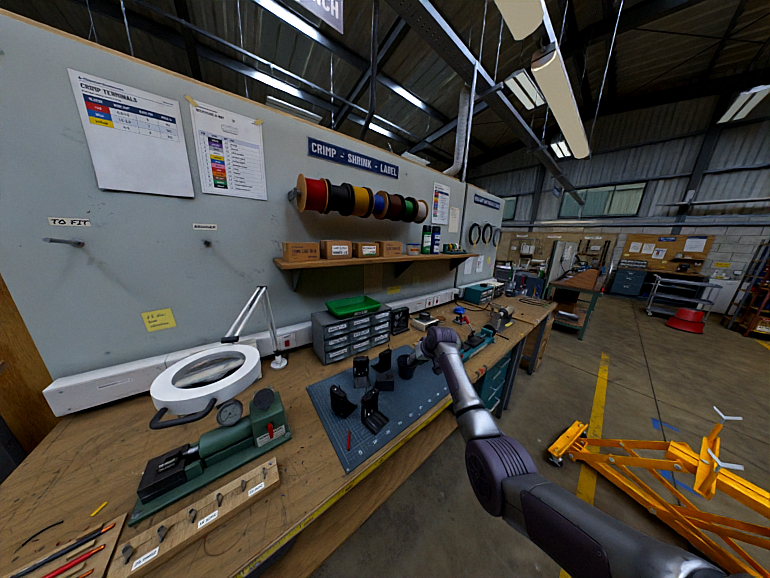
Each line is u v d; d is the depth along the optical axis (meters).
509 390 1.619
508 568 0.827
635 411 1.666
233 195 0.719
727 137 4.354
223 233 0.727
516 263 8.255
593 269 2.740
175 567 0.313
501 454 0.304
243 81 4.715
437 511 1.015
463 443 1.382
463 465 1.240
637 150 5.454
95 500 0.387
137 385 0.618
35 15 3.156
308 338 0.975
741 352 2.690
